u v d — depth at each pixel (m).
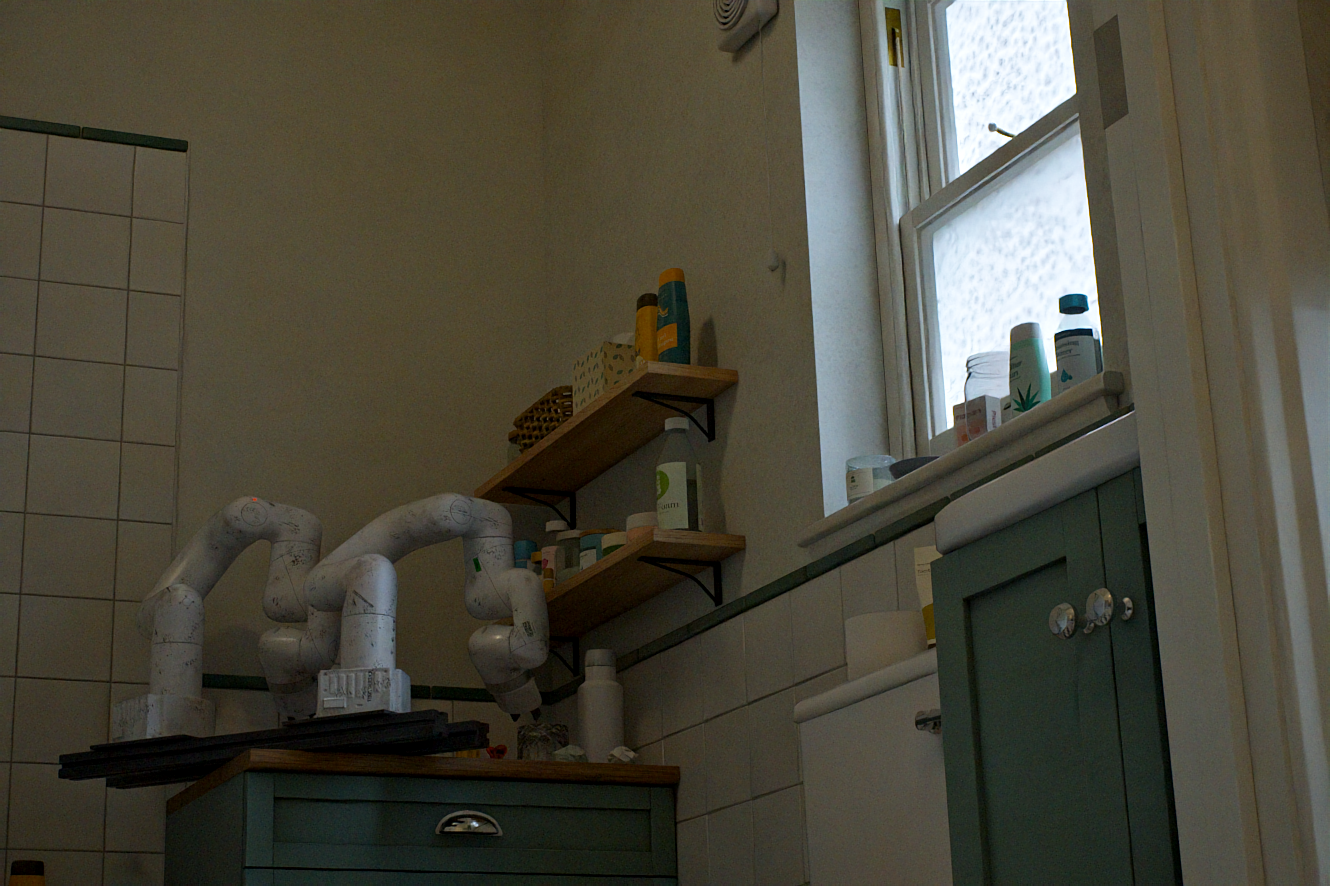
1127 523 1.951
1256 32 1.424
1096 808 1.947
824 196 3.570
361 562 3.593
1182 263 1.399
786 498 3.508
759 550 3.571
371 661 3.537
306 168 4.424
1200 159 1.409
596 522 4.178
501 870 3.576
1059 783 2.015
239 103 4.412
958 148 3.578
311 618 3.804
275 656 3.796
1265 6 1.434
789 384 3.539
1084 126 2.878
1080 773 1.988
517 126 4.634
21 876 3.754
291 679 3.814
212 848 3.610
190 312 4.241
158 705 3.642
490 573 3.761
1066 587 2.038
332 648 3.806
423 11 4.634
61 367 4.105
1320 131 1.442
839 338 3.498
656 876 3.682
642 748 3.869
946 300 3.450
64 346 4.119
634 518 3.715
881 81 3.619
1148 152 1.438
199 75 4.398
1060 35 3.347
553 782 3.675
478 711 4.205
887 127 3.593
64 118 4.264
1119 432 1.956
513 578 3.745
